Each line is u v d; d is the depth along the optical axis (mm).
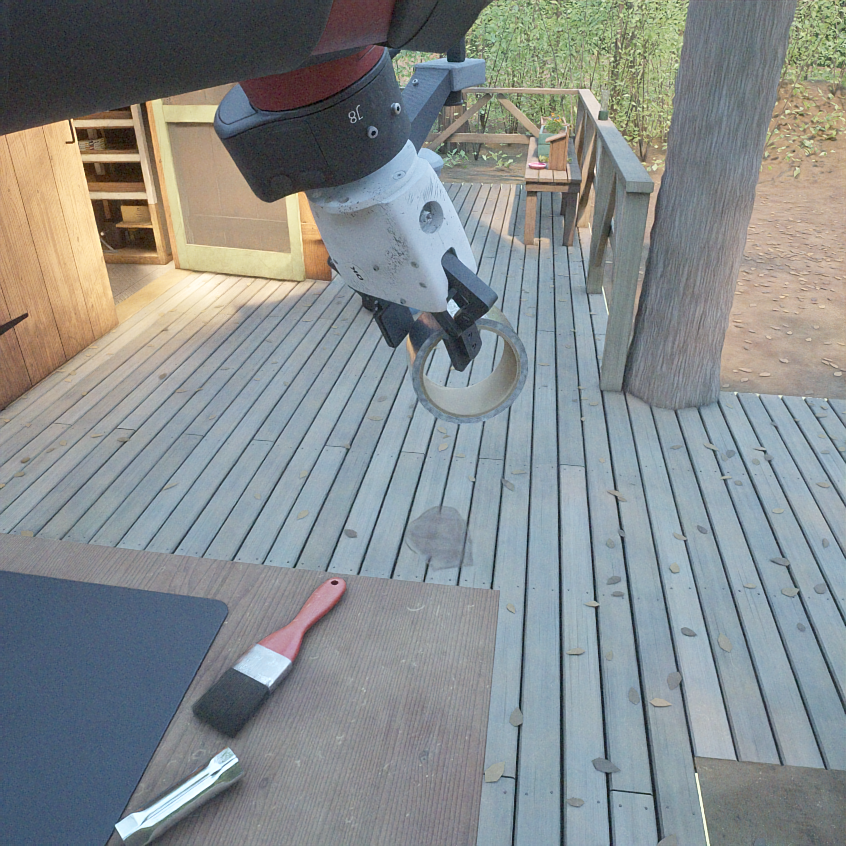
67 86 152
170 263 4462
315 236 3922
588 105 4748
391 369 3062
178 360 3167
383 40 231
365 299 534
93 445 2531
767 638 1710
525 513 2166
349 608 775
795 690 1570
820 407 2742
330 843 547
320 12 185
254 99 362
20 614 761
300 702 666
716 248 2400
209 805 574
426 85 445
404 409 2749
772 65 2086
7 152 2653
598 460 2421
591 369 3049
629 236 2538
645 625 1757
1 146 2617
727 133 2191
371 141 377
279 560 1985
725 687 1583
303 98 349
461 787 589
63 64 145
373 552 2012
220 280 4147
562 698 1597
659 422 2647
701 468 2373
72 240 3110
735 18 2011
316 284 4060
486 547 2029
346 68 344
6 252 2704
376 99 365
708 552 1996
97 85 158
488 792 1373
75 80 152
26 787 581
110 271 4341
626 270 2604
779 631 1738
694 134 2248
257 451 2490
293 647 709
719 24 2041
